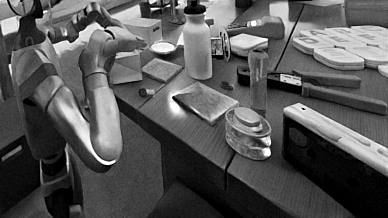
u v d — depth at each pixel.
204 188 0.341
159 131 0.394
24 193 1.220
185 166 0.375
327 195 0.203
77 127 0.296
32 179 1.246
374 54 0.356
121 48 0.427
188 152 0.333
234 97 0.401
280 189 0.227
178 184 0.343
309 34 0.515
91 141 0.282
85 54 0.389
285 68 0.433
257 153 0.274
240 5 0.921
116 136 0.284
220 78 0.473
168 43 0.700
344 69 0.367
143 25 2.746
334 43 0.430
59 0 5.500
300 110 0.238
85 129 0.296
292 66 0.432
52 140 0.456
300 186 0.222
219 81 0.464
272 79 0.386
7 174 1.154
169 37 0.812
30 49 0.404
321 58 0.410
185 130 0.360
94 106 0.315
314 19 0.605
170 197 0.327
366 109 0.274
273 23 0.565
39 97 0.328
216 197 0.320
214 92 0.408
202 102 0.390
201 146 0.320
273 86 0.394
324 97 0.318
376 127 0.248
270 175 0.246
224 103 0.376
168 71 0.542
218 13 0.932
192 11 0.480
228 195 0.299
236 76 0.462
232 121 0.303
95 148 0.275
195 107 0.391
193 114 0.391
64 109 0.307
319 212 0.193
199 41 0.475
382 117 0.257
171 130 0.370
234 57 0.541
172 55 0.656
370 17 0.460
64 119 0.300
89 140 0.286
